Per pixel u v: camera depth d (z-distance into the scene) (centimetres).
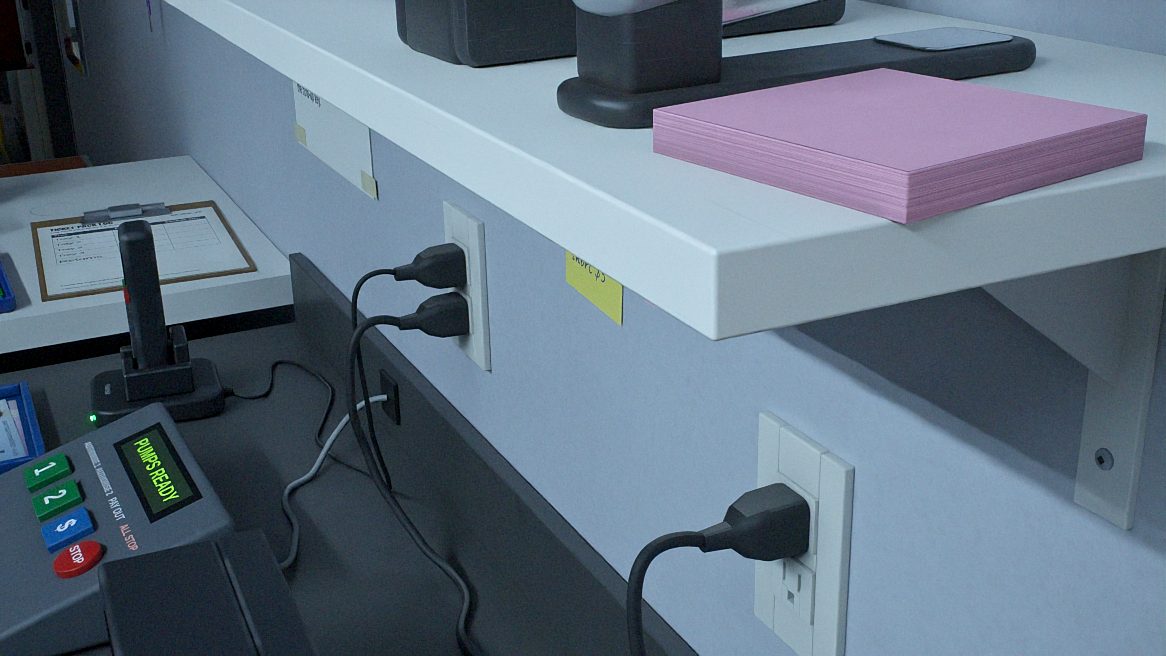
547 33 42.5
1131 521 46.0
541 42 42.5
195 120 199.7
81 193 188.6
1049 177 27.8
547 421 93.4
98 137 326.4
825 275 25.6
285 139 149.7
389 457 120.6
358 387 132.6
